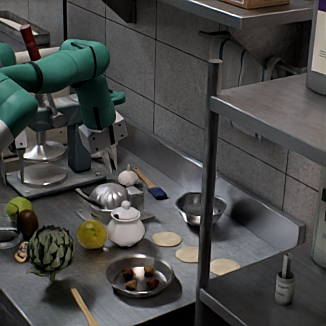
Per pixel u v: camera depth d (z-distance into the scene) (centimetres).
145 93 234.5
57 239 167.5
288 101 129.8
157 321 164.3
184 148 222.7
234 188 201.9
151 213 206.9
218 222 203.9
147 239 193.9
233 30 161.9
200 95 210.6
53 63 140.0
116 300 168.6
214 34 192.6
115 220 187.0
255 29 165.7
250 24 153.8
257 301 143.2
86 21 256.6
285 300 141.7
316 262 156.4
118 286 173.0
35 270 170.5
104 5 244.4
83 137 167.0
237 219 203.6
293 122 120.6
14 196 212.6
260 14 154.8
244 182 202.0
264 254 189.6
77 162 223.0
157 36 222.5
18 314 164.2
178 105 220.7
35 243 167.8
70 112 214.8
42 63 138.2
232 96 131.0
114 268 177.2
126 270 175.6
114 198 197.0
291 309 141.2
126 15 229.7
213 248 191.2
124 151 245.1
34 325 159.0
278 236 190.6
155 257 180.8
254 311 140.1
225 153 206.4
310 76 134.9
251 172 198.7
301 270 153.9
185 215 197.7
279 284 141.0
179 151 222.2
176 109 222.0
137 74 236.2
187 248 189.9
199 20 204.0
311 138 114.7
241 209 201.2
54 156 213.2
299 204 185.5
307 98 131.7
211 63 128.8
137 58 234.2
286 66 168.1
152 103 232.3
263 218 194.2
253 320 137.6
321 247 153.8
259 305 142.0
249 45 166.2
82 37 261.3
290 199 187.9
